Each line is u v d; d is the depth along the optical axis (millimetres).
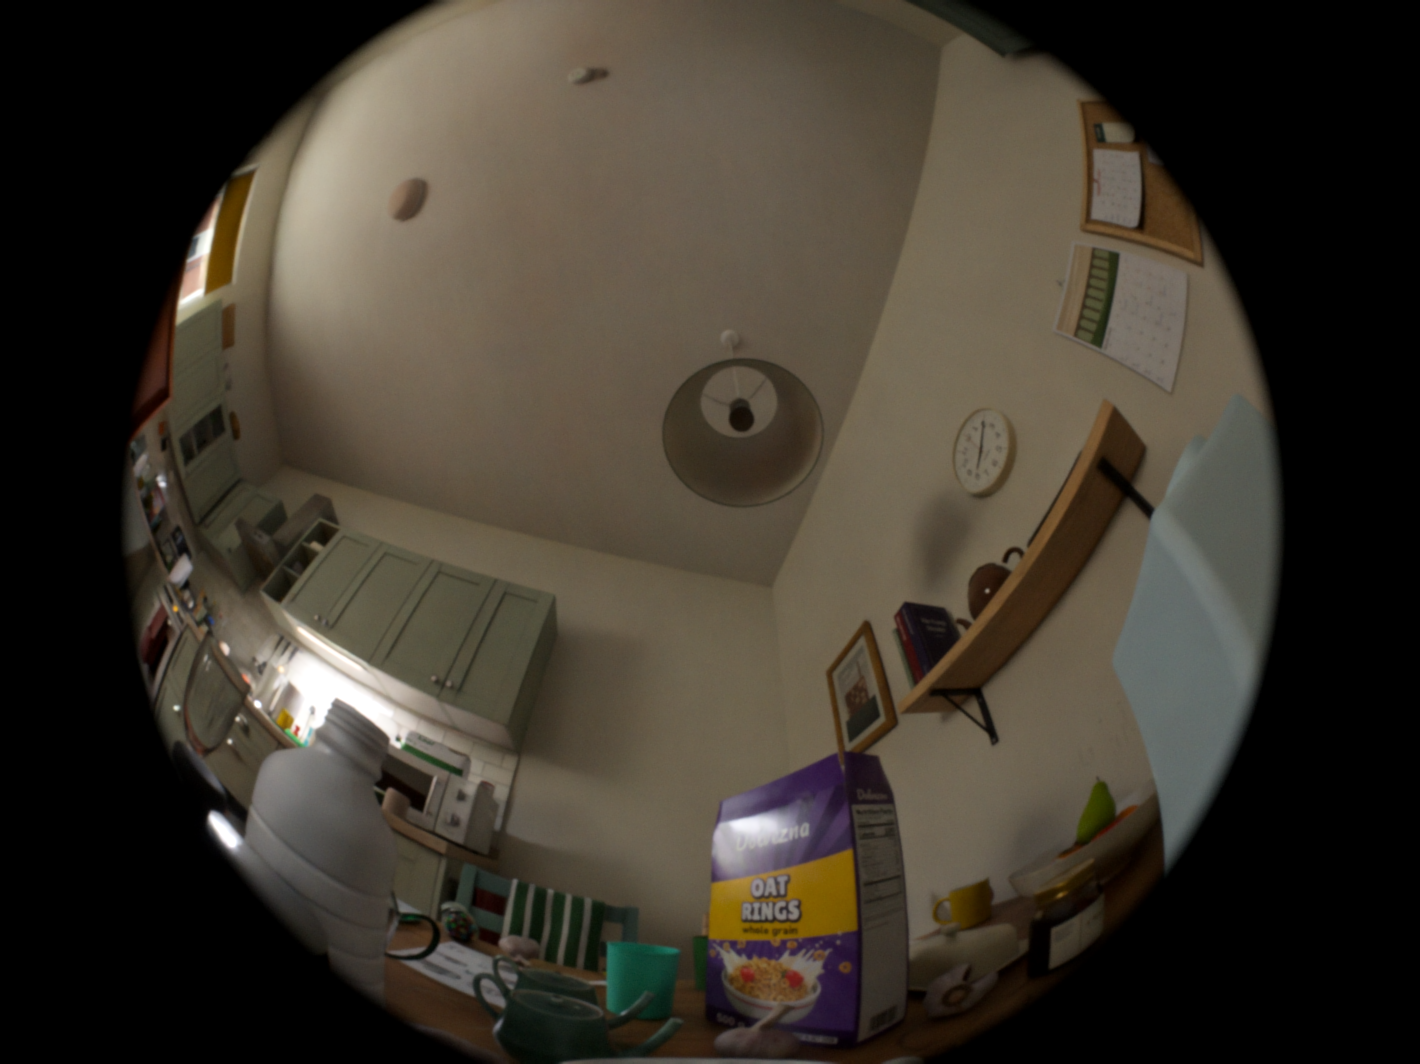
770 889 221
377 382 1870
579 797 1321
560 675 1795
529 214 1395
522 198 1334
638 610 2274
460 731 1368
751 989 138
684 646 2143
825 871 197
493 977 68
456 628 1476
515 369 1892
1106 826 143
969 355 987
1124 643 61
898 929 138
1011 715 603
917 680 781
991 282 834
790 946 159
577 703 1699
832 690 1453
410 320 1662
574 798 1311
